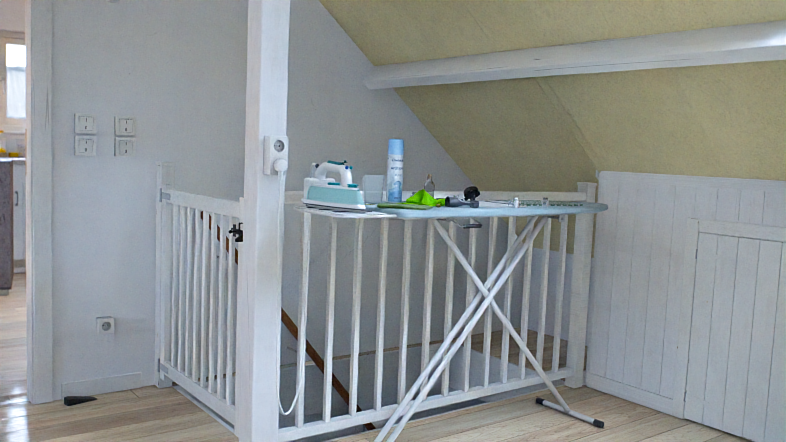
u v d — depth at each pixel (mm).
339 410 3860
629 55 2540
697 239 3058
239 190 3448
